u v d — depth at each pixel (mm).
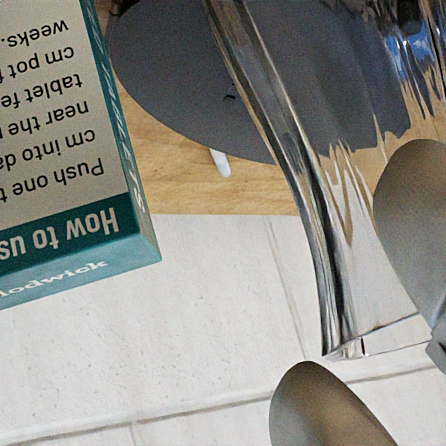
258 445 735
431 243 149
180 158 651
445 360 148
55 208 331
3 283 336
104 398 659
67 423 631
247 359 766
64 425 629
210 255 787
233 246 810
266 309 805
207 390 724
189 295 753
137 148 613
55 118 341
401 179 158
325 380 190
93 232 327
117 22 404
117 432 654
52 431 621
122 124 370
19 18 354
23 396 618
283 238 858
